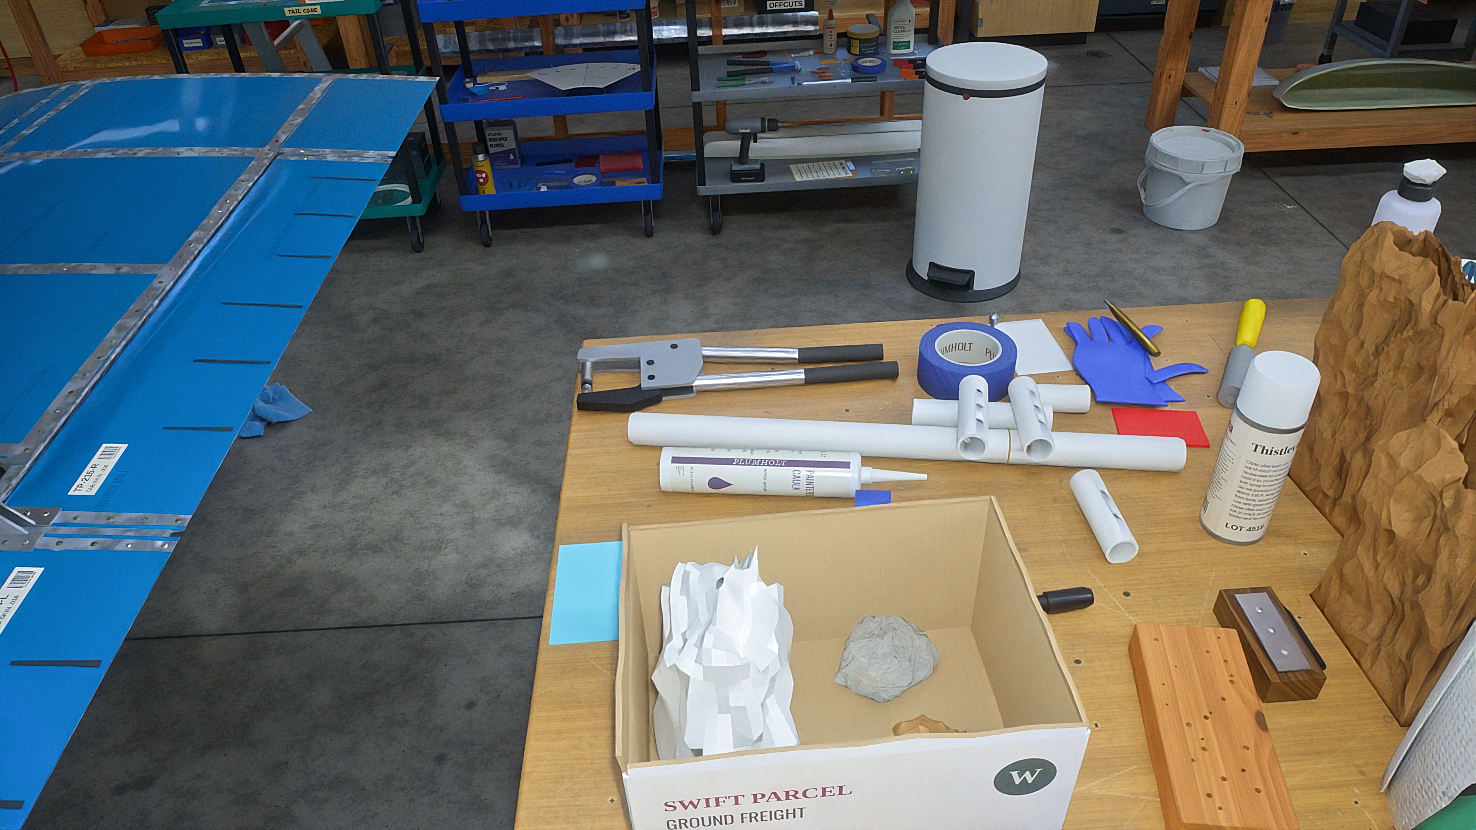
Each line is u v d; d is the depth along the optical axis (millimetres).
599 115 4604
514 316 3225
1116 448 1115
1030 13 4951
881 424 1163
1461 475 813
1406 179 1215
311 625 2217
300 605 2266
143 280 1238
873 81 3331
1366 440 991
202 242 1316
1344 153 3948
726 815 701
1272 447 955
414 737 1973
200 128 1628
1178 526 1060
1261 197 3668
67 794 1897
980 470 1146
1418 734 763
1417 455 837
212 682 2101
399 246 3653
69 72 4931
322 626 2214
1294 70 4089
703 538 864
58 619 811
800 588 911
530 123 4565
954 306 3155
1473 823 550
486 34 3747
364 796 1873
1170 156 3362
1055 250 3413
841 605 929
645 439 1190
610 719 900
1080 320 1385
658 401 1265
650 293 3301
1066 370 1292
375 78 1842
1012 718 845
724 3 5026
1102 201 3692
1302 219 3520
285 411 2860
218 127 1633
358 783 1895
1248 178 3799
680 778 670
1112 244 3430
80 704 749
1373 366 977
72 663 777
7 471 961
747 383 1277
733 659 721
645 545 864
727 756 662
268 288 1237
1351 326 996
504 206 3490
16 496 921
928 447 1143
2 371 1075
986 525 879
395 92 1791
